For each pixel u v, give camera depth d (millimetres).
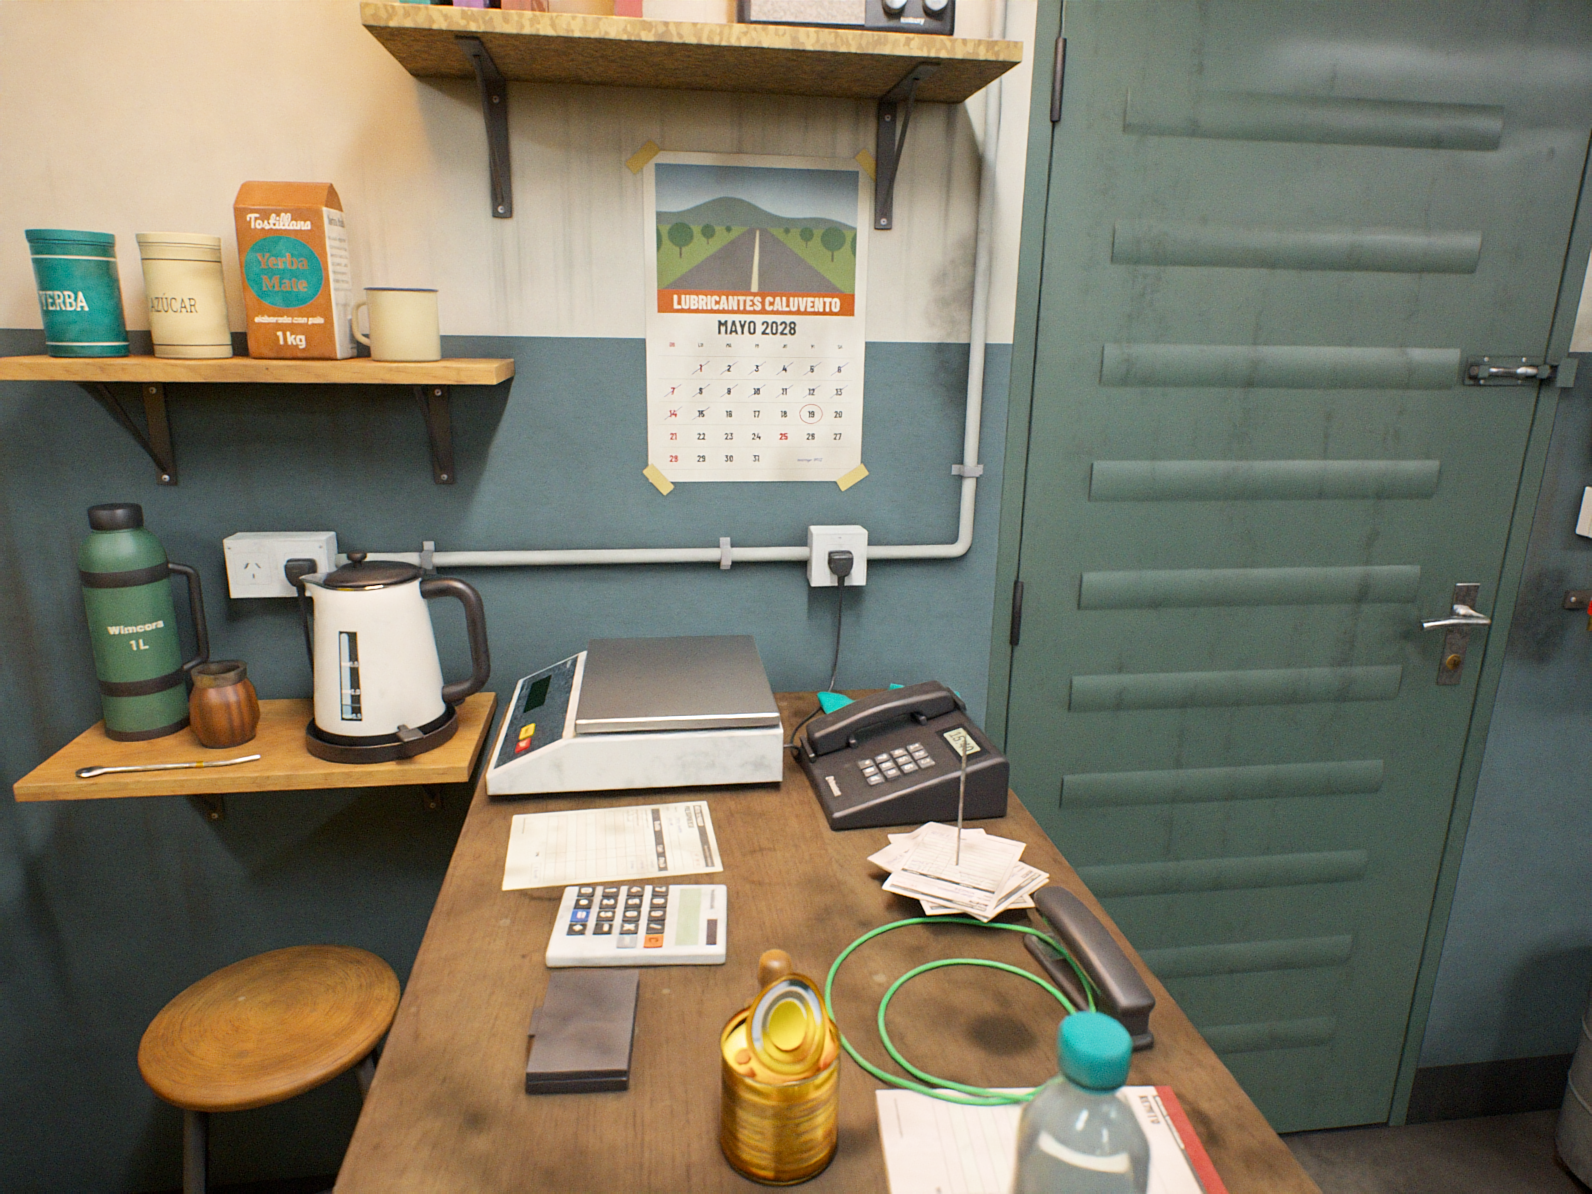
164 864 1448
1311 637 1622
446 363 1191
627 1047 723
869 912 927
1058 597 1541
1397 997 1846
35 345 1252
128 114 1202
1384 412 1538
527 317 1325
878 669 1527
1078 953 795
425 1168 641
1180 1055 753
